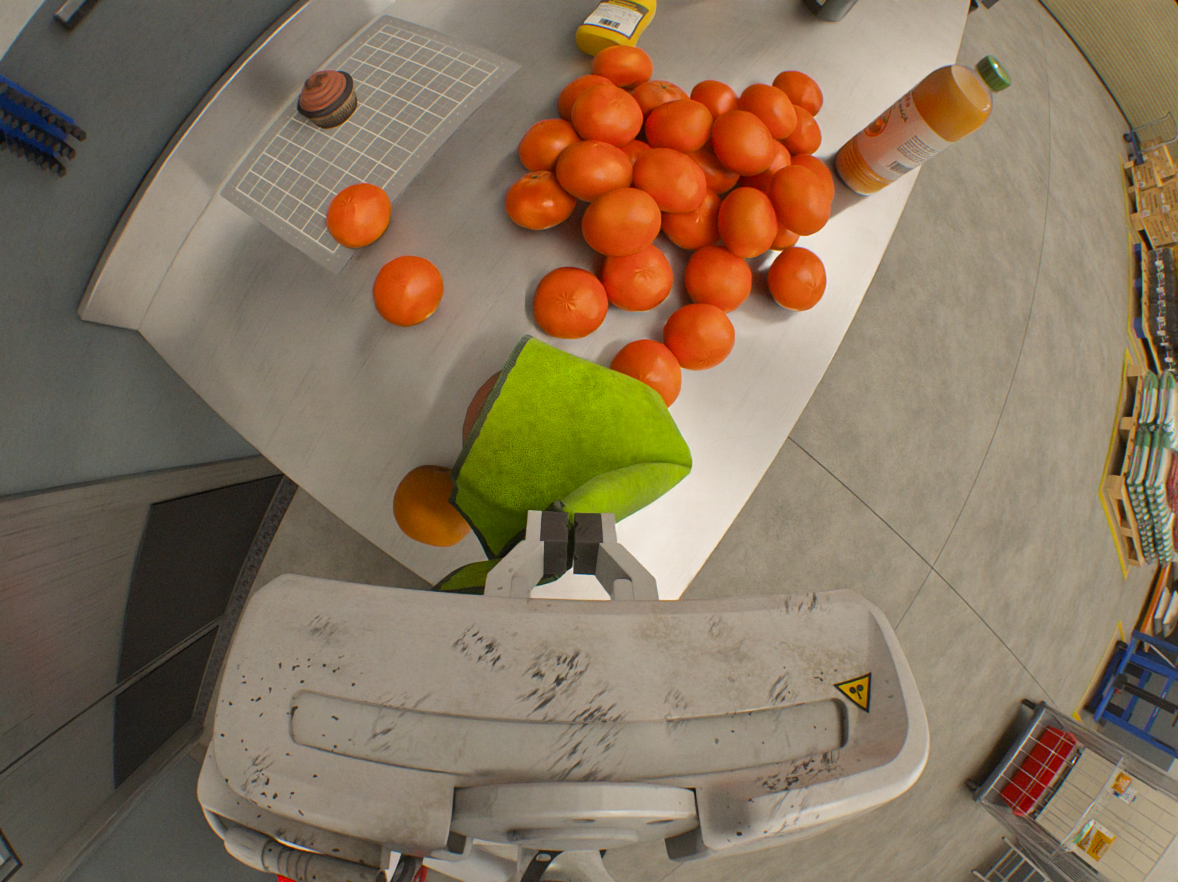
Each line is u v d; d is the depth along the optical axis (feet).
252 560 4.154
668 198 1.086
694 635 0.392
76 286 0.887
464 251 1.335
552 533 0.531
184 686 3.514
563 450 0.962
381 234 1.244
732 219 1.113
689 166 1.055
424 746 0.297
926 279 4.582
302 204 1.268
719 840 0.237
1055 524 5.063
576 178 1.078
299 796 0.234
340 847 0.236
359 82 1.249
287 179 1.255
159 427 1.779
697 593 4.530
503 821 0.242
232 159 1.198
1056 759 4.425
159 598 2.548
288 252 1.284
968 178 4.596
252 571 4.159
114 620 1.997
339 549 4.230
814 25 1.373
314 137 1.252
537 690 0.342
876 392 4.583
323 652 0.342
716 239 1.277
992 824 5.730
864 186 1.346
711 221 1.226
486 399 0.956
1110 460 5.232
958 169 4.574
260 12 0.849
